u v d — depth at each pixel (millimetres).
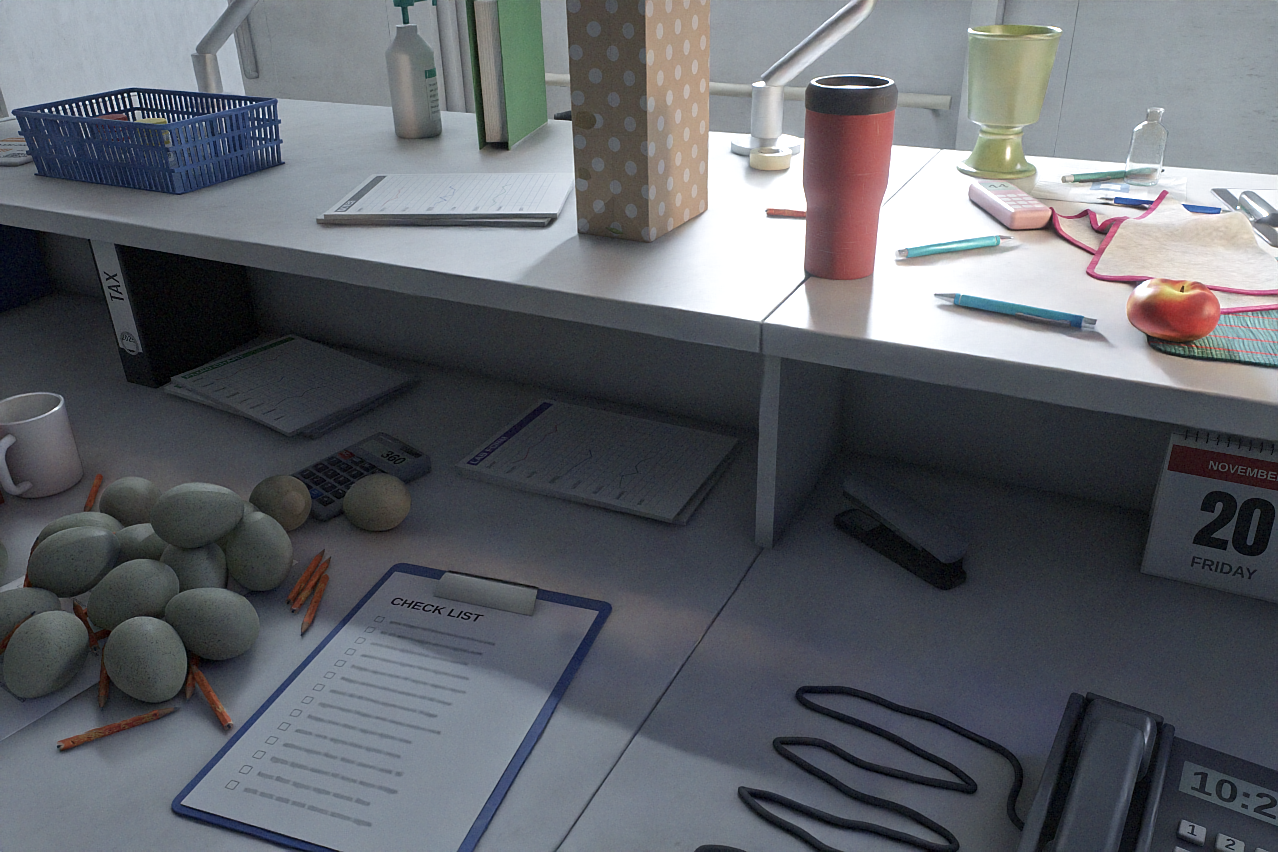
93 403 1344
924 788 735
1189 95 2434
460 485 1132
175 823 723
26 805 741
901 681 835
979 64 1244
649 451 1167
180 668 828
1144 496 1050
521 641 885
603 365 1295
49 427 1105
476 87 1472
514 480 1117
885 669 848
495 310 1338
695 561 993
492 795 735
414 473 1140
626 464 1141
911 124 2792
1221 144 2446
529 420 1244
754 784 742
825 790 736
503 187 1258
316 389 1324
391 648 880
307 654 883
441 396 1338
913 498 1086
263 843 706
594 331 1279
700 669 854
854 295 926
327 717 807
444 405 1314
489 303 1001
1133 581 948
